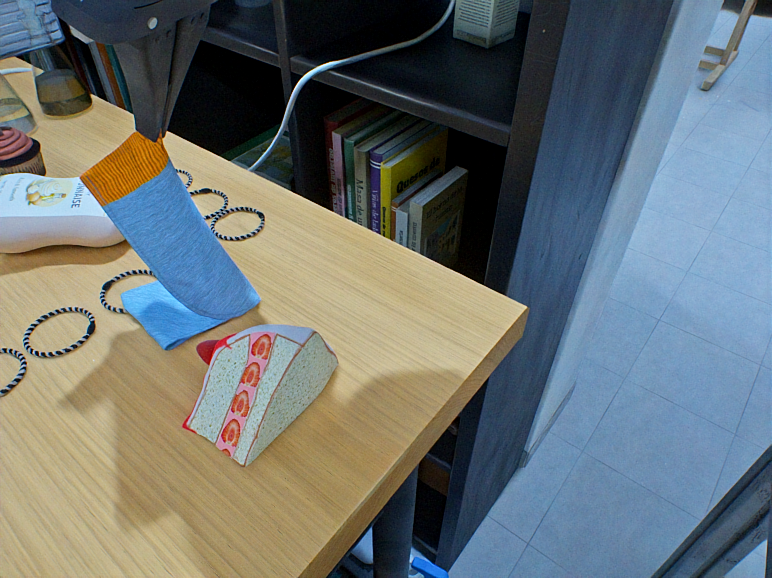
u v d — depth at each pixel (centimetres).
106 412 42.2
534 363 104.6
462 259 94.6
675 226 236.1
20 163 62.4
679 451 158.0
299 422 41.7
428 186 82.7
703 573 66.4
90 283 52.7
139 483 38.1
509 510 145.0
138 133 37.8
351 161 79.2
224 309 47.0
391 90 63.5
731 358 183.2
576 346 134.2
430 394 43.7
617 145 81.6
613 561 135.8
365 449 40.1
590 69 57.2
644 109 82.5
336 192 84.7
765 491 53.4
